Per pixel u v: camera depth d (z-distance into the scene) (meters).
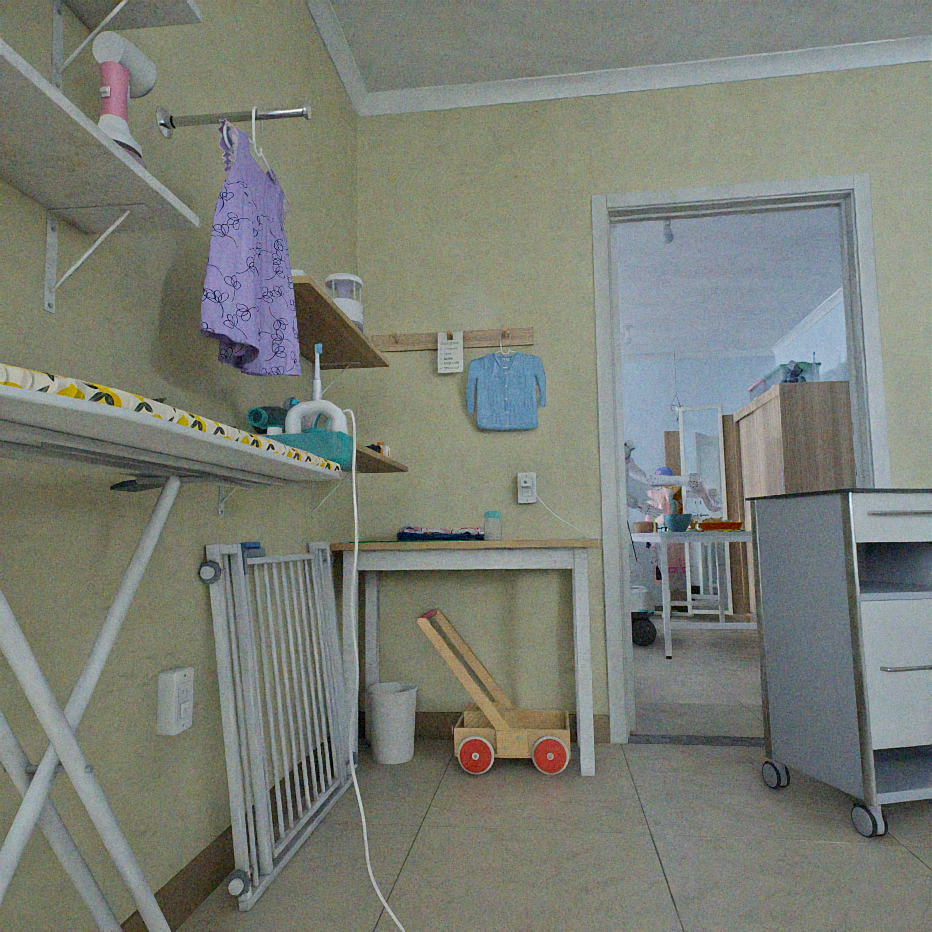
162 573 1.370
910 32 2.597
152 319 1.361
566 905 1.444
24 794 0.772
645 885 1.522
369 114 2.908
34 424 0.667
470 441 2.728
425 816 1.911
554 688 2.597
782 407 4.783
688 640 4.990
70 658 1.109
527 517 2.672
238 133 1.288
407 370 2.788
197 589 1.502
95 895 0.873
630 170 2.760
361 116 2.918
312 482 2.232
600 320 2.702
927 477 2.517
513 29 2.525
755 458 5.530
